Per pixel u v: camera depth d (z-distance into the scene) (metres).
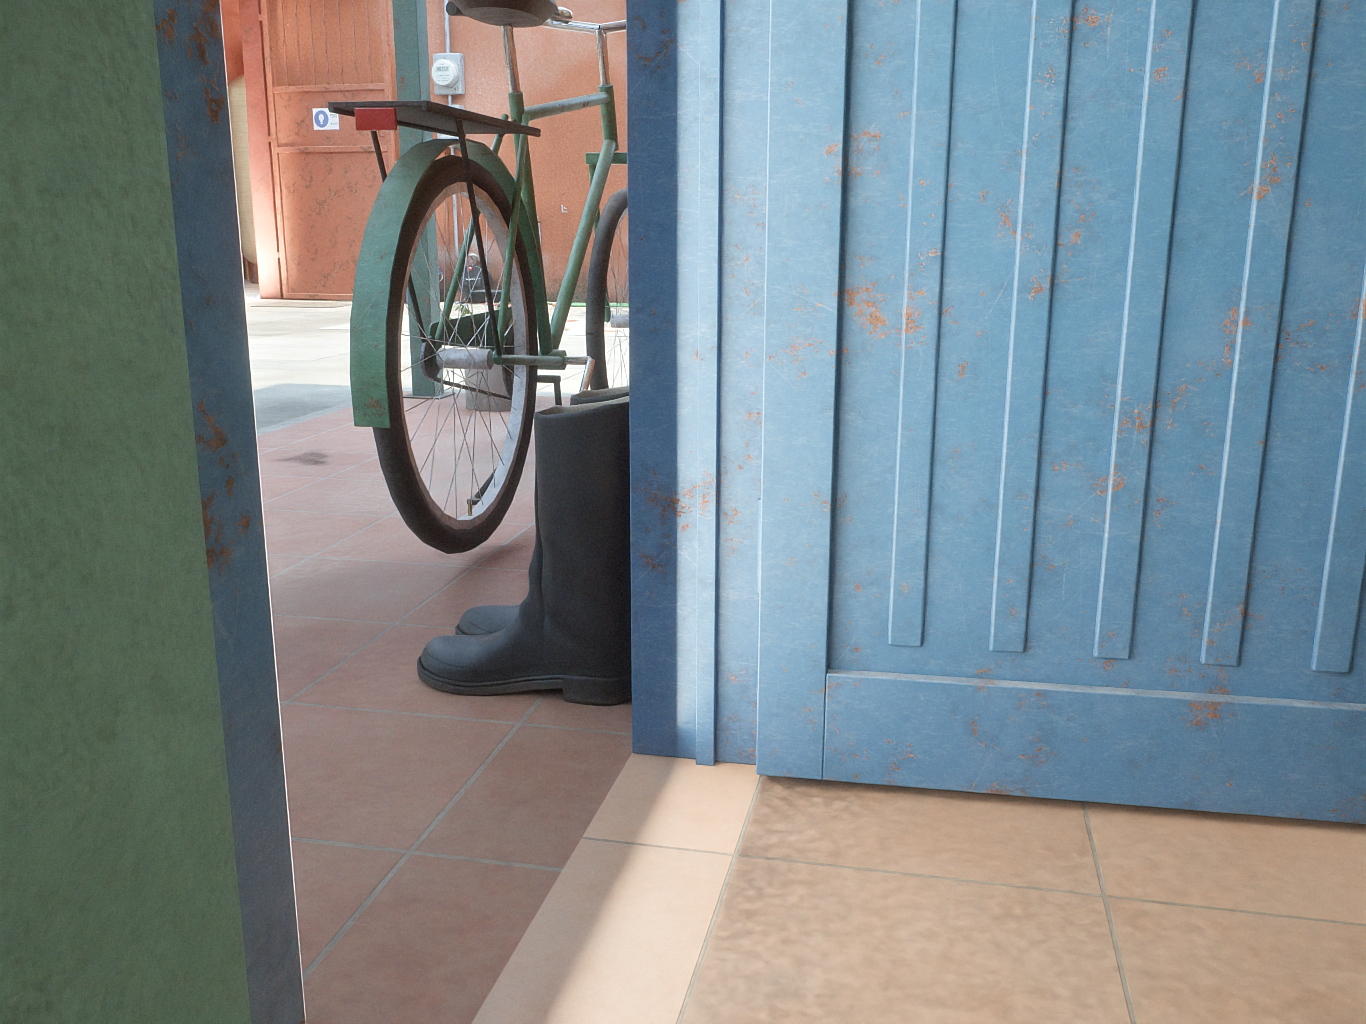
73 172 0.227
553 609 1.446
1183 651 1.160
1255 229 1.056
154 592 0.258
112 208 0.238
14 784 0.221
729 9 1.124
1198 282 1.079
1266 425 1.094
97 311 0.236
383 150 8.123
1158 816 1.192
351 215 8.325
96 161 0.233
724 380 1.208
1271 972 0.945
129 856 0.254
